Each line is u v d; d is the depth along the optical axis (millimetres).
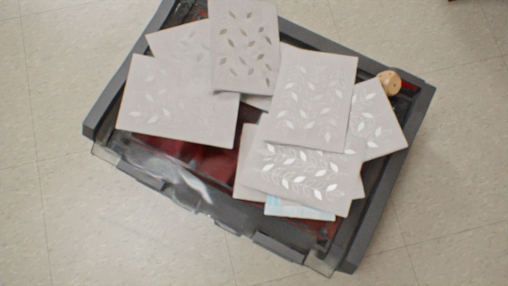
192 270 728
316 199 579
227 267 730
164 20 673
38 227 742
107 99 634
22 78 812
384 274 731
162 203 756
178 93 599
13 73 814
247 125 639
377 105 611
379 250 741
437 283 729
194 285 722
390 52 837
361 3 864
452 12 862
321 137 601
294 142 601
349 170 584
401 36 847
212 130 594
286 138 604
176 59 623
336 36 844
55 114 795
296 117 615
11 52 825
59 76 814
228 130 600
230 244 740
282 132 608
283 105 624
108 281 721
